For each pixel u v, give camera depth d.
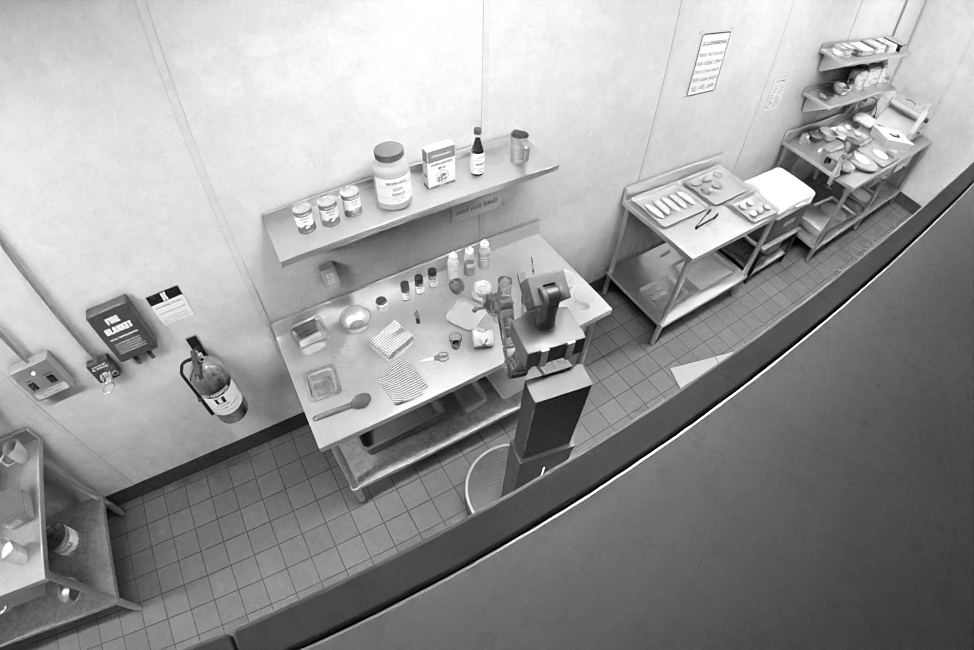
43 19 1.070
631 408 3.139
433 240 2.551
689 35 2.420
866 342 0.274
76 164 1.401
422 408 2.882
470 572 0.198
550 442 1.795
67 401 1.981
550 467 1.960
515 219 2.762
